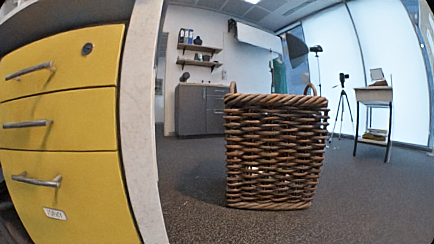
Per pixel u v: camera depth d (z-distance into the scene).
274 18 2.917
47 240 0.125
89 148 0.201
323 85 2.526
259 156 0.571
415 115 0.735
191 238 0.421
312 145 0.511
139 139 0.242
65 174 0.177
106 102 0.209
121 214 0.227
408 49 0.613
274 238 0.399
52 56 0.144
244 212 0.580
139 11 0.212
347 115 2.070
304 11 2.337
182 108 2.287
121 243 0.224
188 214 0.566
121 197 0.228
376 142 0.894
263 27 3.428
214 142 2.193
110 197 0.219
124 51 0.215
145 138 0.247
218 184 0.869
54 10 0.134
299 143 0.533
